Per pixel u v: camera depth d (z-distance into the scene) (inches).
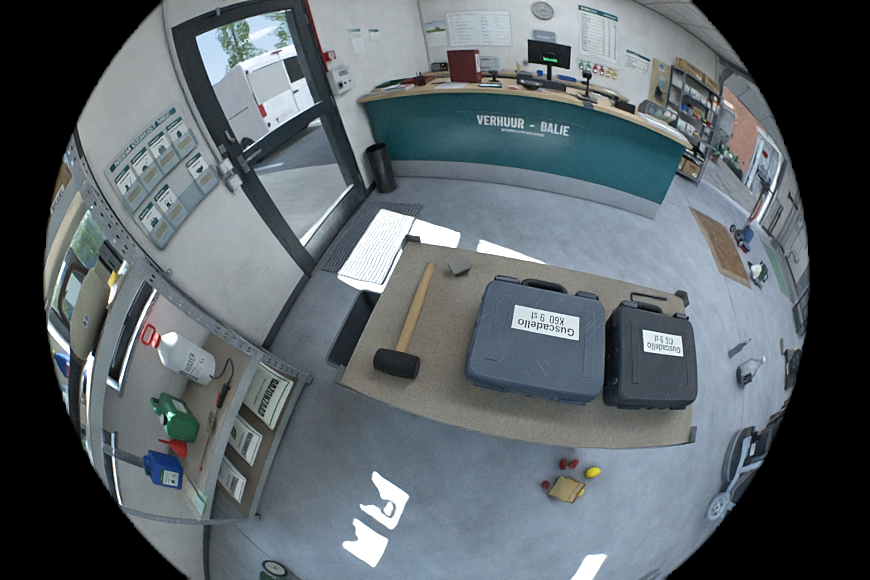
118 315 10.14
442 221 75.73
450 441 39.77
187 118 21.58
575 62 75.58
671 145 39.52
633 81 64.58
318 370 52.16
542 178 75.40
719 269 43.76
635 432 11.79
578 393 13.13
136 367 18.33
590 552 15.52
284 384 42.78
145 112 11.22
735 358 24.91
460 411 16.57
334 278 68.52
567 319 16.43
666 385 11.00
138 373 18.54
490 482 33.36
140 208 18.32
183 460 19.70
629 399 11.68
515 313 17.54
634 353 13.40
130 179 14.05
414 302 21.59
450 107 65.65
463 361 18.94
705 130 50.32
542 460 33.89
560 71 84.68
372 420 44.09
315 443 41.43
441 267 24.94
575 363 14.39
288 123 47.10
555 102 51.57
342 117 64.85
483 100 60.09
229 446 35.82
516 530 25.43
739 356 24.03
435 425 42.14
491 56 90.96
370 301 41.88
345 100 62.95
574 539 19.86
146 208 19.61
